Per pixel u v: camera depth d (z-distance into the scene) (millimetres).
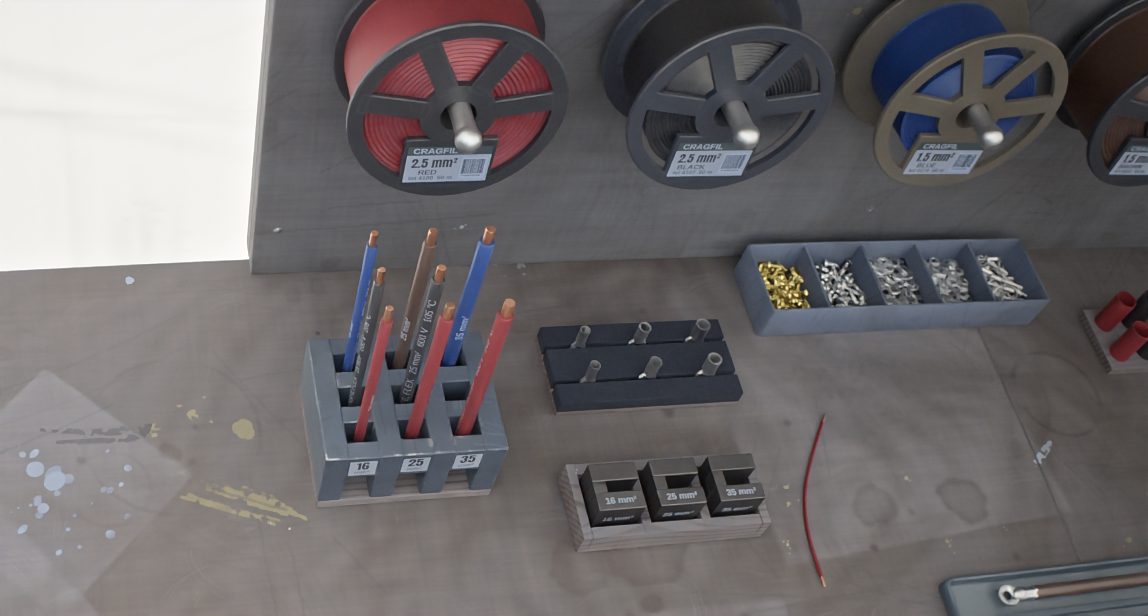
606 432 1095
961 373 1172
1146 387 1190
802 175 1119
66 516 1003
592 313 1159
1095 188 1188
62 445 1034
